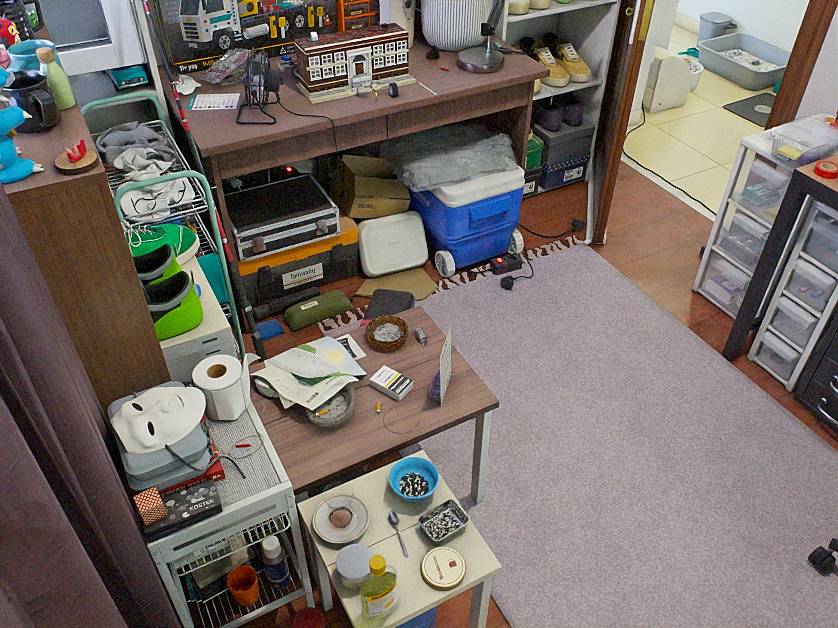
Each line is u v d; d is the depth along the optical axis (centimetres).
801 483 200.7
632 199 312.6
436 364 176.9
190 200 188.7
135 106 241.9
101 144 208.9
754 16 421.8
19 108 114.7
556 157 304.2
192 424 133.7
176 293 157.5
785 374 233.4
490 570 138.0
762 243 244.0
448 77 231.5
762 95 392.8
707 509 194.1
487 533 188.2
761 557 183.5
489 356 237.9
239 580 162.7
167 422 132.2
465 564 137.6
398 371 175.1
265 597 175.2
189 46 227.6
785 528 189.9
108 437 136.2
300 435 160.5
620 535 188.0
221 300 203.7
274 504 142.8
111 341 141.8
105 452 115.7
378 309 238.9
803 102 247.5
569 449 209.1
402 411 165.6
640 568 181.0
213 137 199.8
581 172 317.5
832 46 232.5
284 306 251.9
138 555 124.5
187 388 139.5
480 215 254.7
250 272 245.3
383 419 163.8
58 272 128.0
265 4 231.3
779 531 189.2
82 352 140.1
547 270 273.1
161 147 203.1
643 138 355.0
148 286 152.4
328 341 181.8
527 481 200.5
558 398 224.0
